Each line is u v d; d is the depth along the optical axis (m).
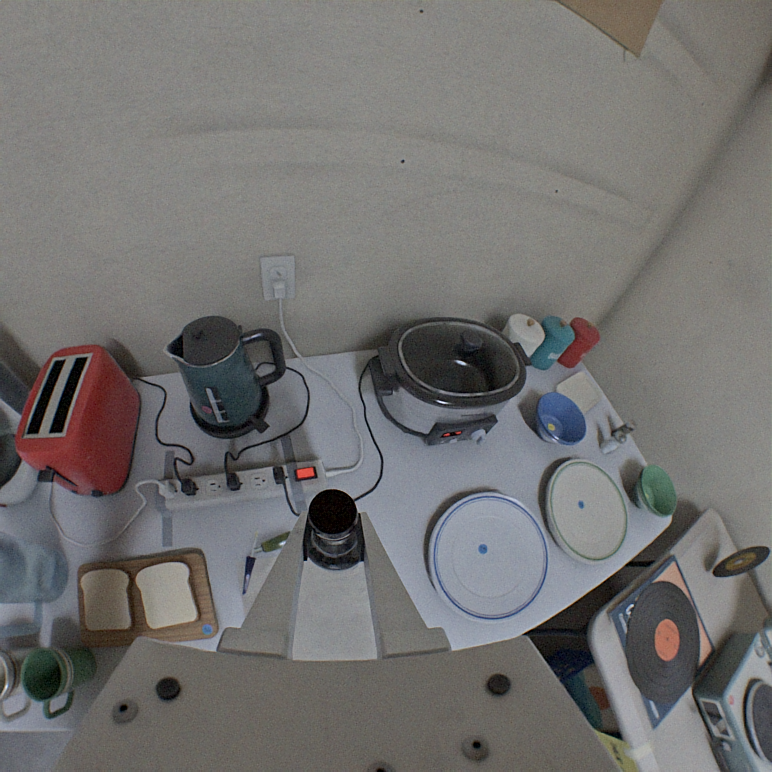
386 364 0.588
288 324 0.758
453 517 0.564
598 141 0.509
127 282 0.520
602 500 0.630
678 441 0.865
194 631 0.368
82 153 0.306
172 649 0.056
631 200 0.667
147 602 0.367
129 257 0.482
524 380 0.622
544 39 0.327
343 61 0.336
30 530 0.385
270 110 0.372
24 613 0.292
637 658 0.393
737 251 0.580
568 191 0.619
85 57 0.208
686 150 0.532
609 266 0.890
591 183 0.606
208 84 0.309
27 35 0.155
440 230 0.650
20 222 0.328
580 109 0.444
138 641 0.055
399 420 0.658
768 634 0.331
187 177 0.414
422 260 0.708
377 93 0.389
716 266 0.659
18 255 0.366
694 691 0.329
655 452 0.963
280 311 0.689
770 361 0.534
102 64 0.225
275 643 0.073
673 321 0.854
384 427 0.698
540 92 0.413
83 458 0.386
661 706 0.319
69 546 0.398
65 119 0.256
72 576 0.367
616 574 1.096
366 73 0.358
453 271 0.760
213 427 0.599
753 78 0.340
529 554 0.535
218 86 0.317
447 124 0.455
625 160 0.555
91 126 0.283
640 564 0.842
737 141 0.471
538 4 0.276
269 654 0.069
